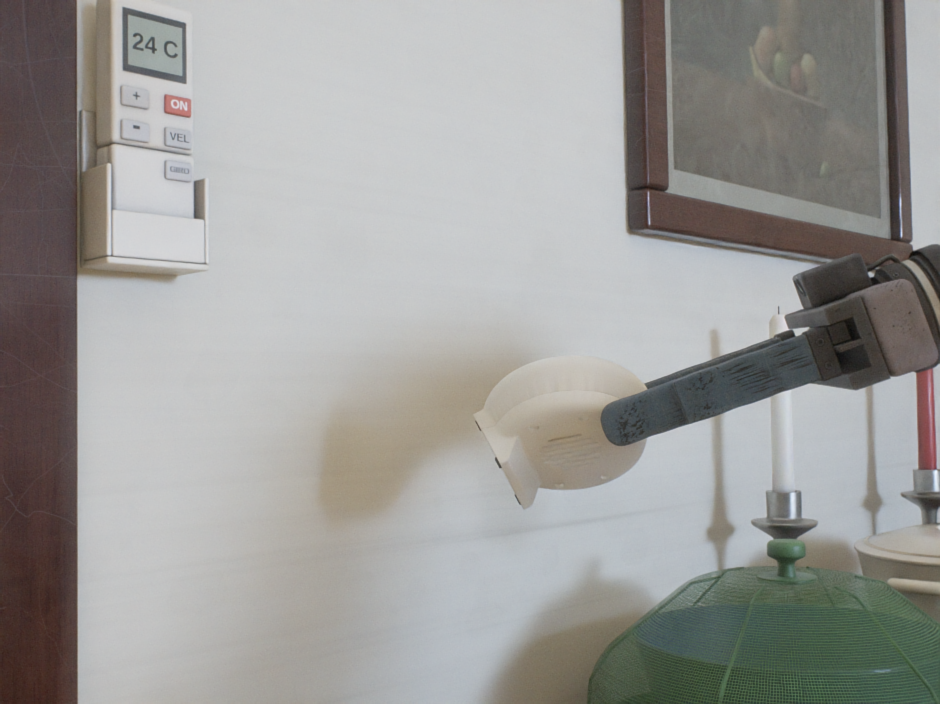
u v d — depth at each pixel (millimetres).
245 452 693
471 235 848
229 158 693
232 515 684
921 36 1498
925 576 966
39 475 587
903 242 1375
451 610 817
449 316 827
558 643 903
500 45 880
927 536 1023
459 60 846
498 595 854
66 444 599
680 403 594
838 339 582
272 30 720
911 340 569
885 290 571
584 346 943
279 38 724
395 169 794
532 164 903
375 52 784
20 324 583
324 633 732
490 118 869
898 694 713
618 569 965
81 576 612
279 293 716
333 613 738
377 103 784
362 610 756
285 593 710
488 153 865
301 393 726
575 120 946
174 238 625
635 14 989
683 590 816
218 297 683
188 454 664
